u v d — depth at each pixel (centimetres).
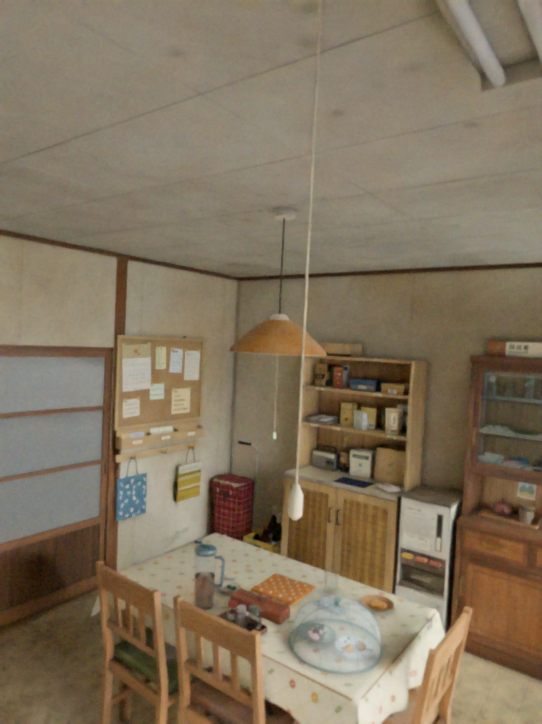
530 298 326.5
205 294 437.7
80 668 280.2
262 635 196.8
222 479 439.8
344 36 96.7
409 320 374.2
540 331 323.2
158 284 395.9
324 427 386.2
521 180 172.0
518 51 93.4
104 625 224.7
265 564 259.8
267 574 248.7
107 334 361.8
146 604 202.0
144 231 284.2
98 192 210.5
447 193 190.0
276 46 100.9
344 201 206.9
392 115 128.5
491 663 302.0
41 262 320.0
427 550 323.1
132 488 380.5
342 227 252.4
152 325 393.7
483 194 189.2
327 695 168.7
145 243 320.6
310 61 105.7
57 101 129.4
